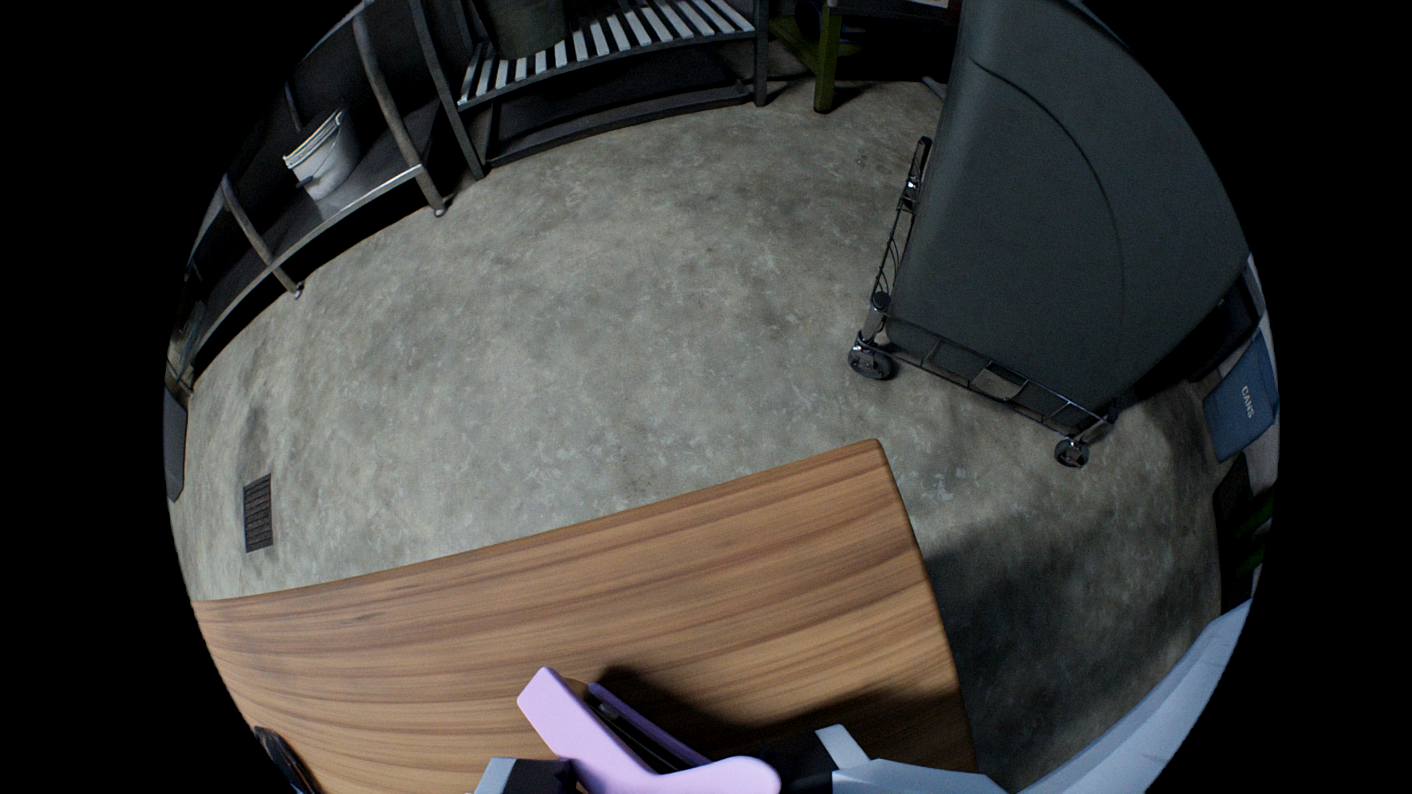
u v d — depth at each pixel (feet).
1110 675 2.368
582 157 4.016
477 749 0.325
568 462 3.039
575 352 3.299
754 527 0.393
